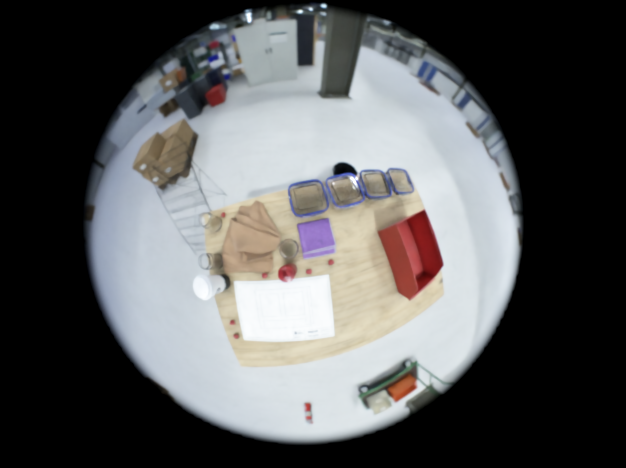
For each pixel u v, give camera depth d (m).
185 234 1.564
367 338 0.460
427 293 0.499
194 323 1.247
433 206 1.681
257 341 0.461
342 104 2.267
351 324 0.483
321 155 1.855
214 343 1.191
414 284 0.393
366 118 2.152
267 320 0.489
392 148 1.949
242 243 0.530
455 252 1.478
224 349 1.177
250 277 0.537
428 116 2.533
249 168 1.804
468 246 1.490
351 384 1.025
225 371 1.059
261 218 0.583
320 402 0.921
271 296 0.517
